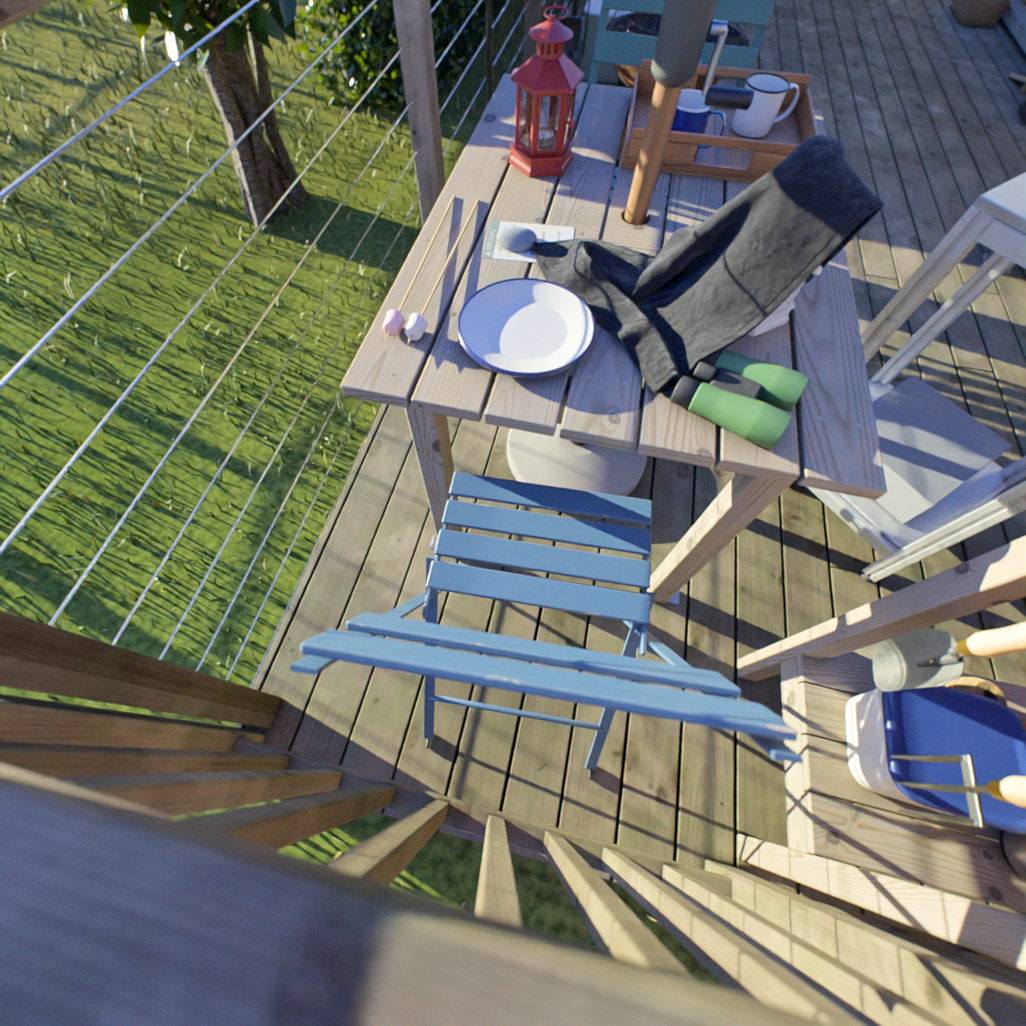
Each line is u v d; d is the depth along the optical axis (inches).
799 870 31.65
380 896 7.35
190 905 7.06
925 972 19.12
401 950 6.83
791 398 23.97
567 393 26.84
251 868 7.31
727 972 16.17
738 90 26.36
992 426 61.09
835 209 21.67
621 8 47.05
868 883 25.96
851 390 25.91
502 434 60.03
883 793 31.19
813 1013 12.06
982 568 23.26
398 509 54.86
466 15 113.60
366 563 51.69
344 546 52.60
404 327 28.03
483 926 7.27
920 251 78.15
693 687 18.49
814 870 30.27
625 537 31.98
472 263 30.87
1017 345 68.01
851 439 24.35
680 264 26.98
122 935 6.89
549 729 44.03
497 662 16.83
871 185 87.35
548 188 35.03
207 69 64.30
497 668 16.10
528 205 33.99
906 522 47.82
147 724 28.78
